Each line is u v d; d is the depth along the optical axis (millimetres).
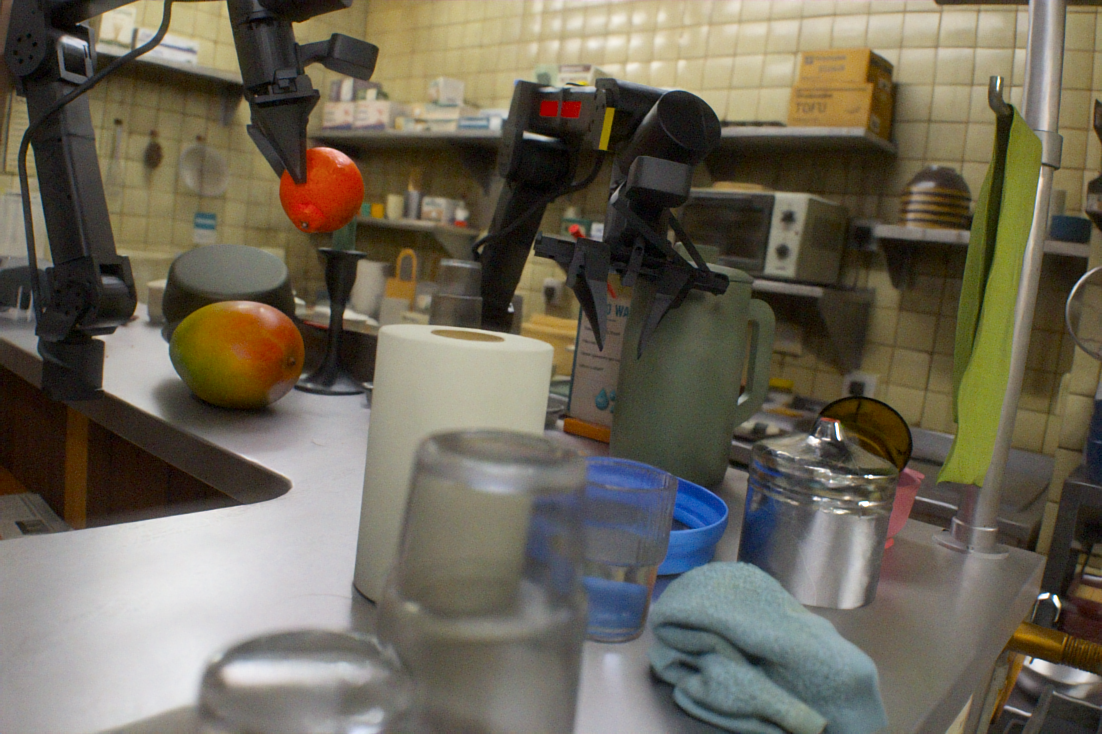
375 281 3334
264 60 756
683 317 762
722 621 375
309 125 3465
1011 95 1989
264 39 753
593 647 431
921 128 2136
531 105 975
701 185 2550
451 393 426
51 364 809
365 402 994
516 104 975
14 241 2659
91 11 807
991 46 2013
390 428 440
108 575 439
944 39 2089
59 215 799
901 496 646
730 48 2484
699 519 642
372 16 3562
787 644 364
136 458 1131
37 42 768
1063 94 1907
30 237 805
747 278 777
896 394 2188
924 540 699
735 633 373
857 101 2028
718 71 2510
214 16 3064
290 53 769
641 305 789
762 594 410
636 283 788
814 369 2331
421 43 3362
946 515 1596
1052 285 1943
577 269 702
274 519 562
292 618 422
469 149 3028
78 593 412
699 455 777
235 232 3294
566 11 2882
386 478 443
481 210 3149
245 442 749
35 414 1401
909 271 2163
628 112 751
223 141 3190
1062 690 1052
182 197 3104
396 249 3476
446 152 3275
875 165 2215
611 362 942
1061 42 634
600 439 929
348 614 435
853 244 2220
